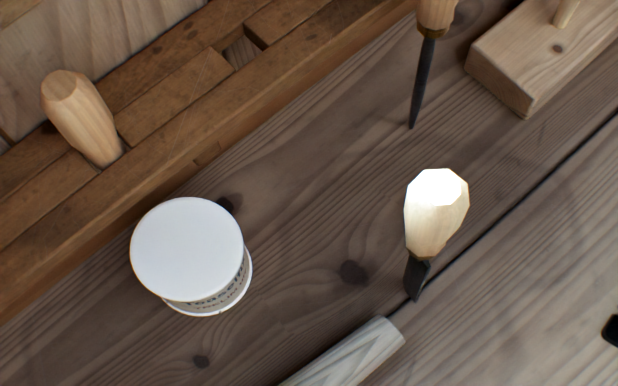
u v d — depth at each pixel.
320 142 0.646
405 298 0.599
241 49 0.577
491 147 0.640
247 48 0.582
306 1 0.485
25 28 0.389
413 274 0.522
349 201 0.627
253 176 0.637
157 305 0.601
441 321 0.591
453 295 0.598
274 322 0.594
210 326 0.594
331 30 0.477
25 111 0.444
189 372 0.582
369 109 0.655
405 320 0.592
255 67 0.469
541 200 0.623
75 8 0.406
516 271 0.603
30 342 0.592
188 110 0.460
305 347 0.587
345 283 0.604
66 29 0.414
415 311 0.594
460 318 0.591
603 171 0.630
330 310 0.596
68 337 0.593
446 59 0.670
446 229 0.373
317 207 0.626
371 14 0.482
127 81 0.468
